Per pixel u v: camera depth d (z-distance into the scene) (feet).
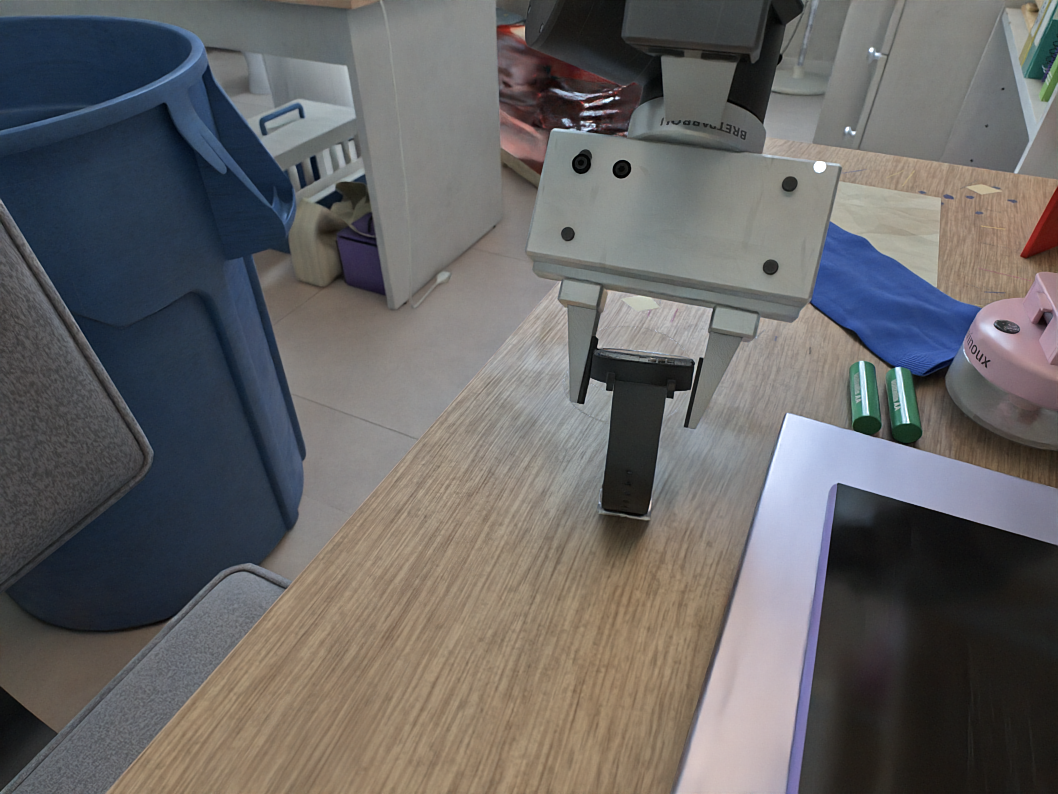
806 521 0.935
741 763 0.693
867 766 0.662
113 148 2.268
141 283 2.526
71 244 2.270
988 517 0.939
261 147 3.056
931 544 0.866
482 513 1.037
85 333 2.488
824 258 1.616
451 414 1.214
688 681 0.831
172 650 1.841
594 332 1.011
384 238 5.407
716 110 0.856
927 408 1.220
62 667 3.390
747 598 0.842
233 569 2.078
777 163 0.891
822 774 0.656
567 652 0.861
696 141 0.907
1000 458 1.122
